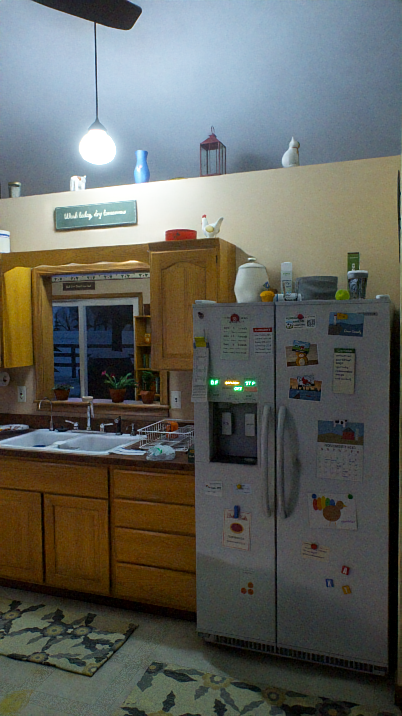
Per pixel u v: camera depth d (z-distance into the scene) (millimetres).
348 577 2472
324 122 4176
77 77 3975
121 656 2731
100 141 3211
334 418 2456
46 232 3850
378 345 2375
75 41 3656
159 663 2649
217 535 2677
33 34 3634
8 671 2621
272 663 2660
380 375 2379
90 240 3734
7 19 3536
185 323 3180
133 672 2603
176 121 4333
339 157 4568
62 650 2773
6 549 3340
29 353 3903
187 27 3457
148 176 3621
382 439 2390
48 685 2515
